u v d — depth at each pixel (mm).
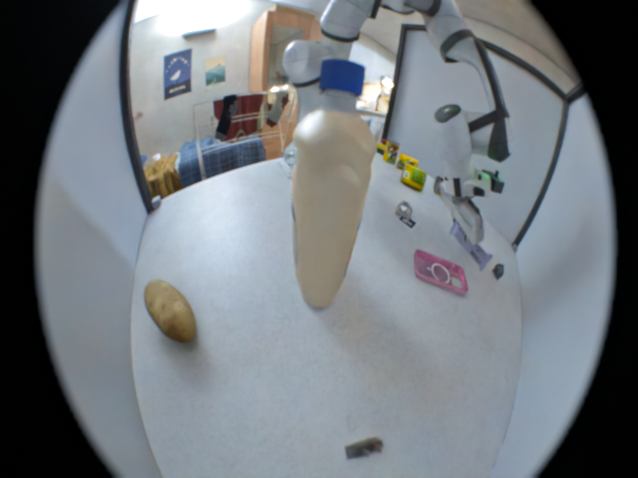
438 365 200
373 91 3183
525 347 167
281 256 320
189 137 1650
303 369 195
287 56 282
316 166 130
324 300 244
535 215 345
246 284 268
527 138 287
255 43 1293
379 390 181
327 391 178
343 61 97
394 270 329
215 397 143
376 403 168
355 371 199
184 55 908
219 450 95
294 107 1928
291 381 181
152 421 74
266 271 292
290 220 395
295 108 1946
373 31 1873
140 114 879
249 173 551
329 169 129
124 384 69
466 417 129
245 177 528
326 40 315
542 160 248
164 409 98
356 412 160
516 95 243
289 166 543
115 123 122
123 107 134
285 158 551
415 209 518
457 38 133
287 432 136
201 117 1621
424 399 166
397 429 141
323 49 295
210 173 1391
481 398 142
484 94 390
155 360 138
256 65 1448
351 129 117
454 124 225
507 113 149
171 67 884
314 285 216
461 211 344
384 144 889
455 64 428
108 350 67
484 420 111
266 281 279
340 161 127
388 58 2762
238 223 368
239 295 252
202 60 1132
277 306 252
